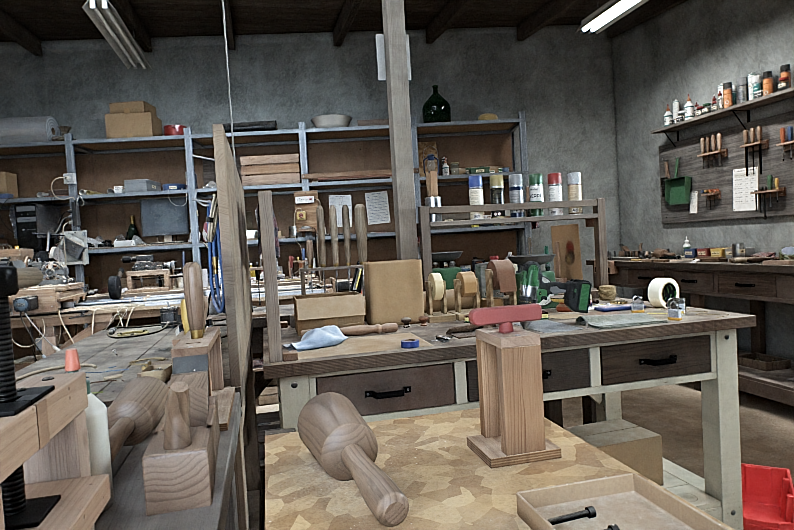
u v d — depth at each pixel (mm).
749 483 2288
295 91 5323
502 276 2211
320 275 5367
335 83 5339
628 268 4511
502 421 669
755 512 2208
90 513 465
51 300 3619
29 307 3465
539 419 671
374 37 5341
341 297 2045
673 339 1857
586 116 5469
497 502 575
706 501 1920
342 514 569
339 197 5348
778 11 3723
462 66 5393
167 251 5288
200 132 5293
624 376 1819
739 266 3402
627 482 571
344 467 640
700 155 4320
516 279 2395
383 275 2116
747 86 3941
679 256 4357
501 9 4910
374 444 656
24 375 1352
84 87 5226
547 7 4800
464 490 607
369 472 564
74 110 5229
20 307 3446
